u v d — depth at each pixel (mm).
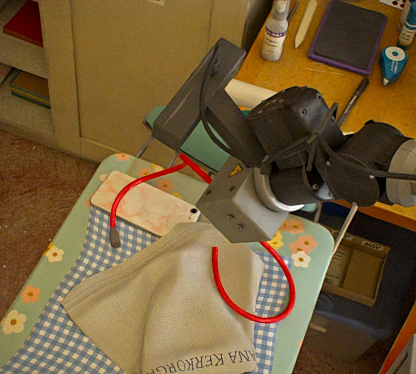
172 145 694
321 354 1845
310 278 941
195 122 698
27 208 2022
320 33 1397
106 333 867
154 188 993
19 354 845
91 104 1849
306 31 1417
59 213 2022
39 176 2090
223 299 896
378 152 627
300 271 946
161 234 951
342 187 654
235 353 839
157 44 1611
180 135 679
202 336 858
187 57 1607
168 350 840
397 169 609
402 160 608
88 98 1835
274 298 919
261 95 950
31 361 841
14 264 1916
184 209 977
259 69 1347
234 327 860
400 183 609
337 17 1430
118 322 876
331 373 1817
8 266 1910
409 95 1343
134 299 888
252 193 742
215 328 860
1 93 2105
